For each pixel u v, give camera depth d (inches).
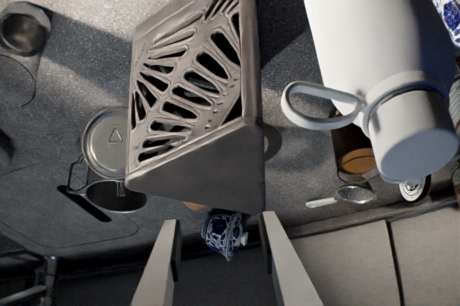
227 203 16.23
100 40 19.66
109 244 39.84
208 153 13.48
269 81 22.43
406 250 33.51
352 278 33.46
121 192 26.04
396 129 7.47
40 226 36.65
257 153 13.56
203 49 15.15
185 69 15.34
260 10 18.62
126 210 26.06
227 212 34.67
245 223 36.48
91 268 43.61
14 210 34.06
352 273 33.67
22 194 31.76
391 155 7.74
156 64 17.11
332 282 33.98
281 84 22.63
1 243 44.51
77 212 34.31
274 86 22.75
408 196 29.21
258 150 13.42
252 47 13.89
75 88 22.28
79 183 30.47
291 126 25.64
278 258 6.30
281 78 22.26
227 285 37.54
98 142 23.05
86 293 44.03
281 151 27.77
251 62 13.55
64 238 38.80
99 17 18.52
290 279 5.79
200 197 15.79
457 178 28.36
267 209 34.45
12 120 24.19
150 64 17.29
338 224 35.72
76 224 36.22
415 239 33.63
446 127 7.17
